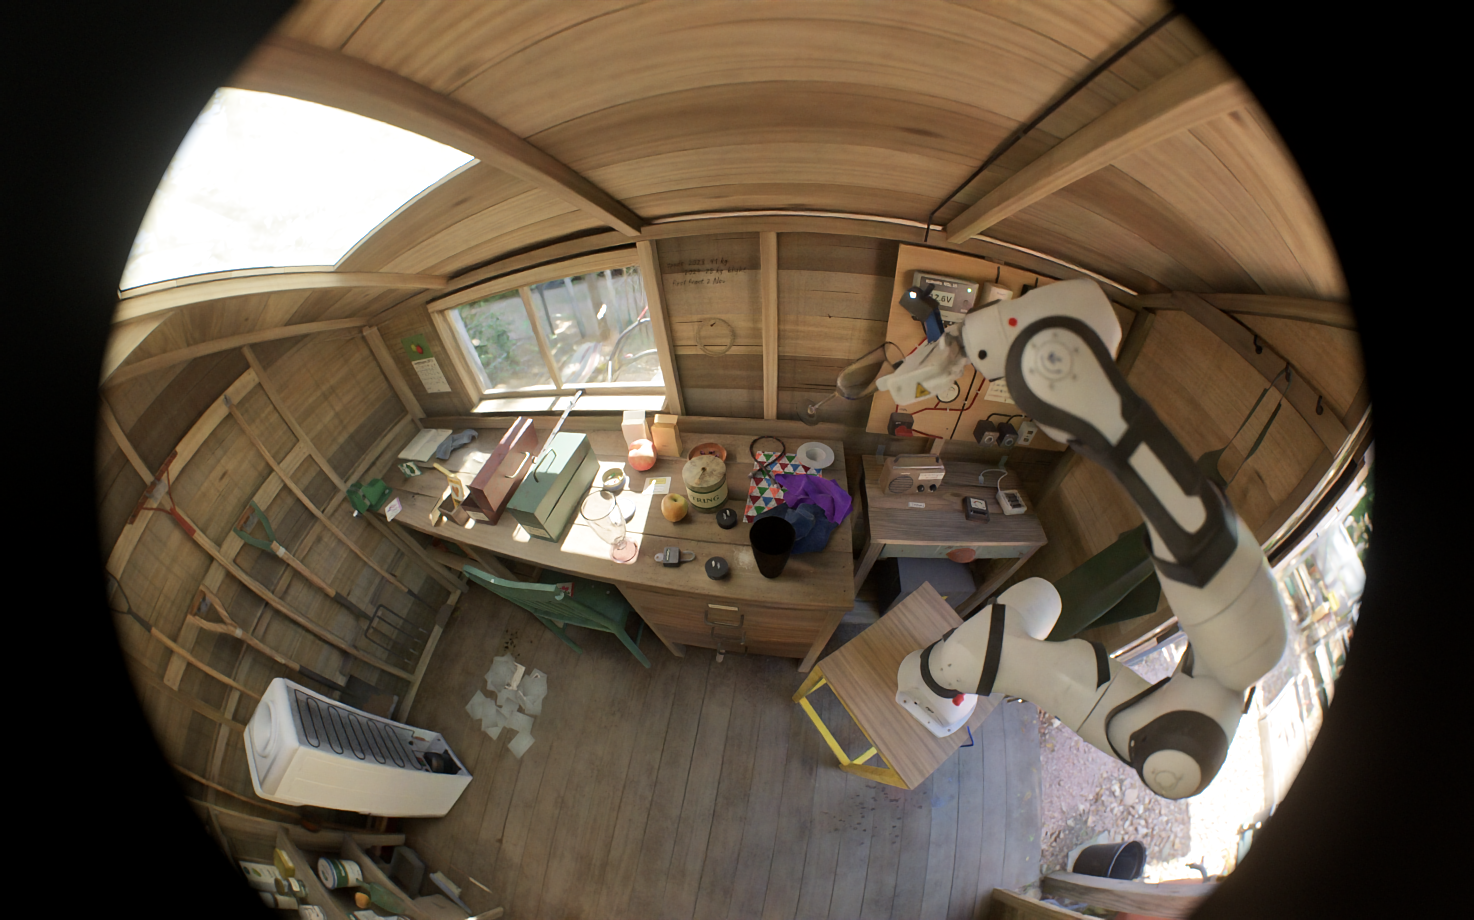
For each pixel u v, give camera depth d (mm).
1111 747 148
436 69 101
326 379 770
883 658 685
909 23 108
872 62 174
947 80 167
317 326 657
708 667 1337
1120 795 462
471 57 109
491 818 760
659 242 730
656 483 958
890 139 311
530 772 957
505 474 851
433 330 926
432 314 885
